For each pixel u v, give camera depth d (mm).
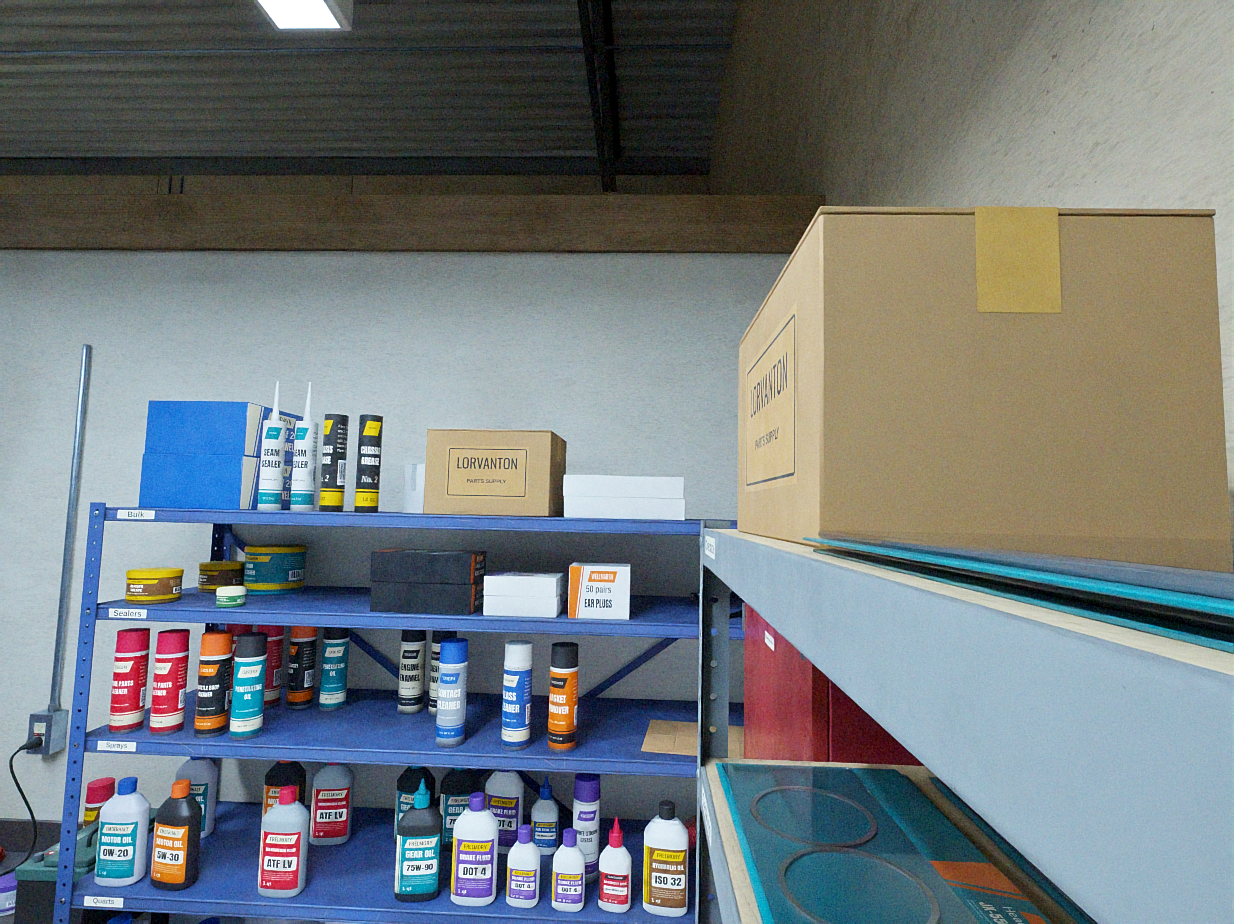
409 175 5875
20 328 1976
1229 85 568
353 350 1925
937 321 355
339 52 4570
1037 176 849
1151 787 81
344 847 1577
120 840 1400
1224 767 71
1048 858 101
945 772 136
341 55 4596
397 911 1338
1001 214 358
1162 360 349
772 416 481
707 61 4514
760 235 1879
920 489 348
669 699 1803
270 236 1944
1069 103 786
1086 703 93
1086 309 353
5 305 1984
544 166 5727
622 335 1893
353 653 1851
